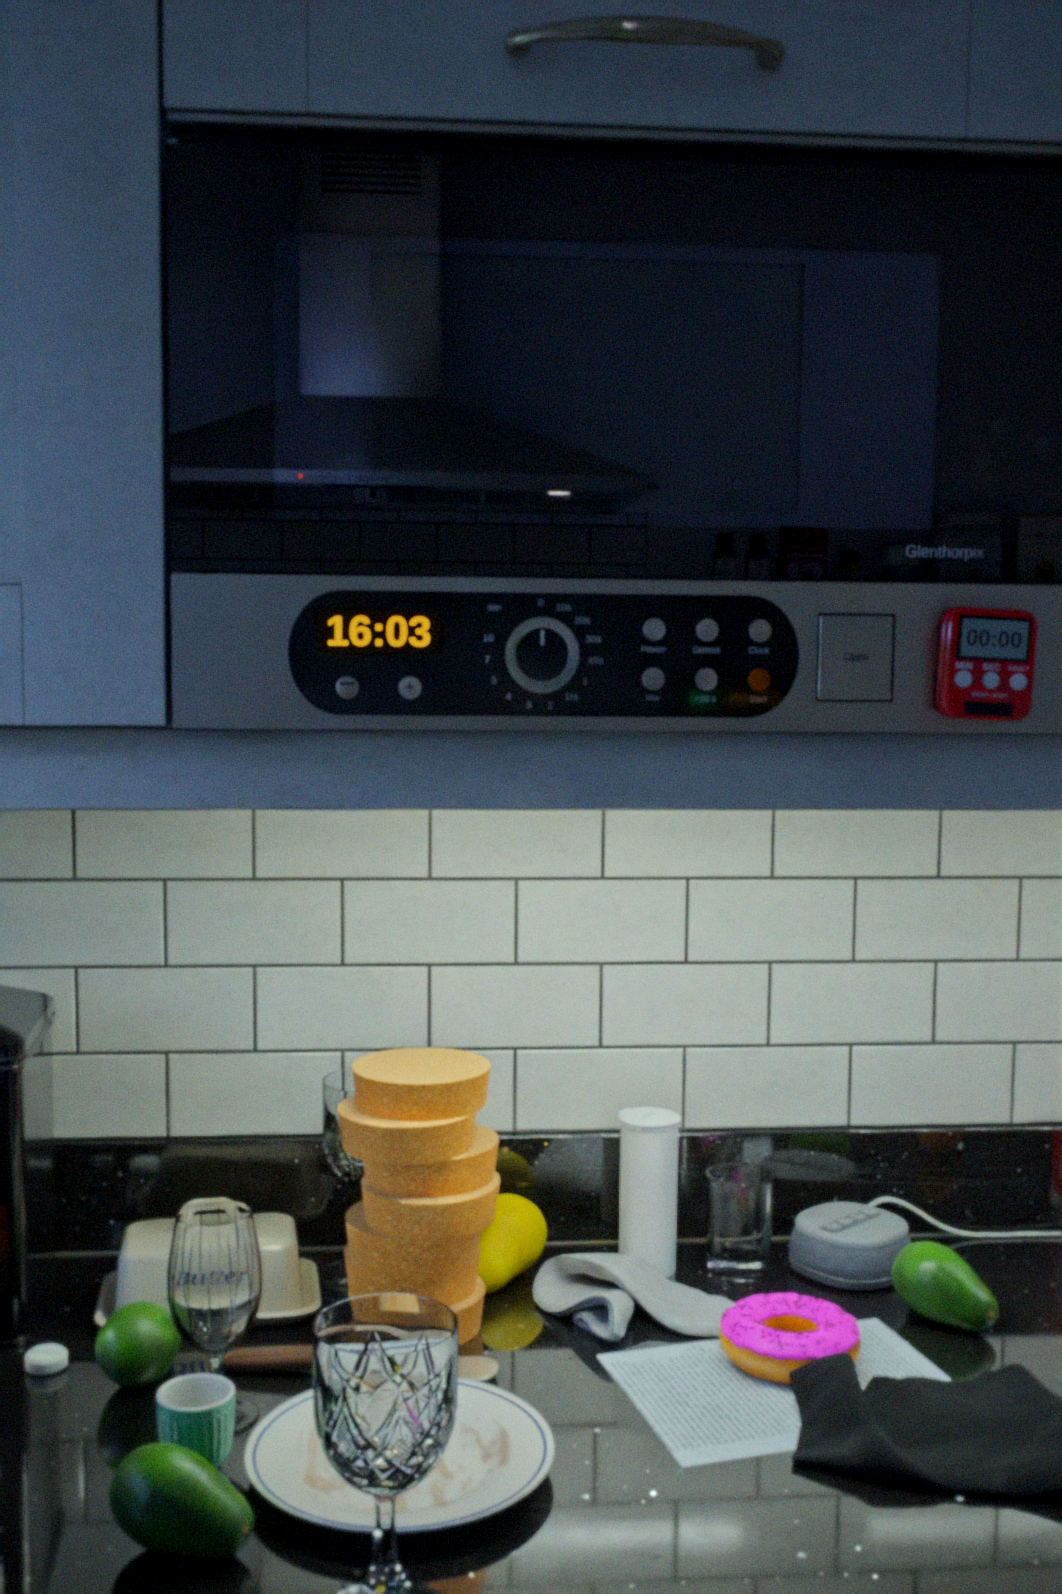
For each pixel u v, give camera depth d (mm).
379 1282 1175
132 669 981
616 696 1006
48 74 945
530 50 967
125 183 954
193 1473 898
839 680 1018
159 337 964
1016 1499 975
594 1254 1283
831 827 1390
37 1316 1221
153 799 1011
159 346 964
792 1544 923
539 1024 1384
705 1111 1404
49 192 951
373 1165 1181
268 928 1357
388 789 1023
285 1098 1372
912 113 989
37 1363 1127
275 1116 1372
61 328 958
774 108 982
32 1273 1205
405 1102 1154
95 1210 1356
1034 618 1007
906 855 1398
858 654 1017
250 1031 1364
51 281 955
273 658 987
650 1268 1293
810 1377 1089
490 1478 978
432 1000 1375
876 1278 1289
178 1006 1357
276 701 990
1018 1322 1237
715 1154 1398
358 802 1022
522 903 1373
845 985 1405
